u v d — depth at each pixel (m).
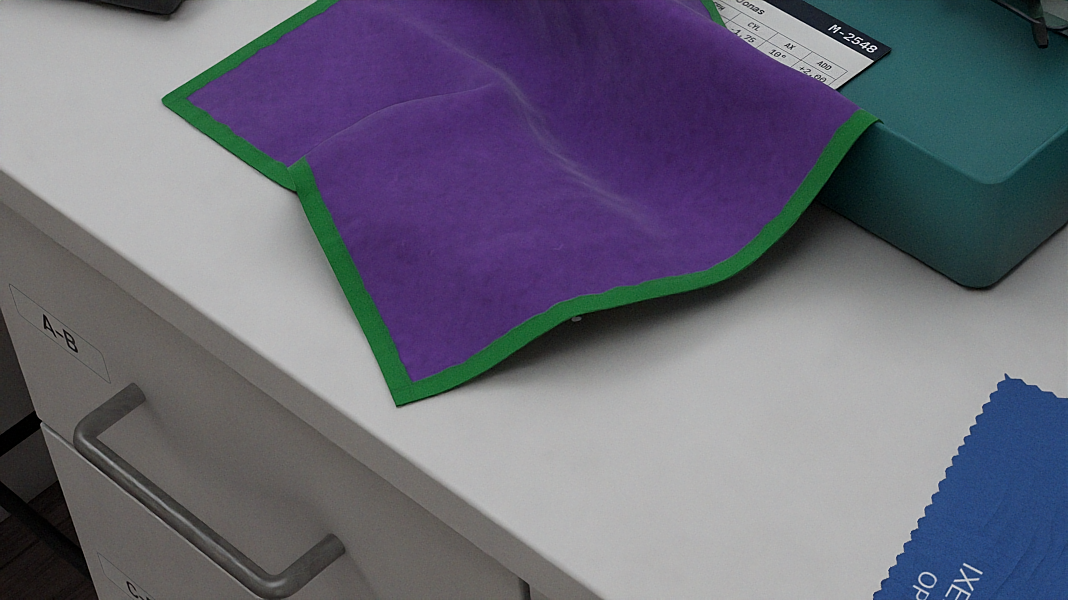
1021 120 0.846
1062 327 0.771
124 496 1.043
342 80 0.892
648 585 0.702
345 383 0.774
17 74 0.911
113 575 1.128
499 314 0.772
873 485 0.726
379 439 0.756
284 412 0.843
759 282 0.796
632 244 0.787
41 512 1.921
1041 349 0.764
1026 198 0.766
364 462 0.776
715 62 0.809
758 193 0.795
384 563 0.857
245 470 0.908
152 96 0.895
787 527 0.715
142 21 0.931
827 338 0.774
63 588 1.859
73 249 0.862
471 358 0.771
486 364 0.767
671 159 0.826
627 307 0.792
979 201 0.753
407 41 0.900
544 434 0.751
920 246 0.789
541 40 0.885
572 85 0.870
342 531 0.869
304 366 0.781
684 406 0.756
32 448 1.901
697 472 0.734
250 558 0.965
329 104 0.882
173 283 0.816
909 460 0.732
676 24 0.820
